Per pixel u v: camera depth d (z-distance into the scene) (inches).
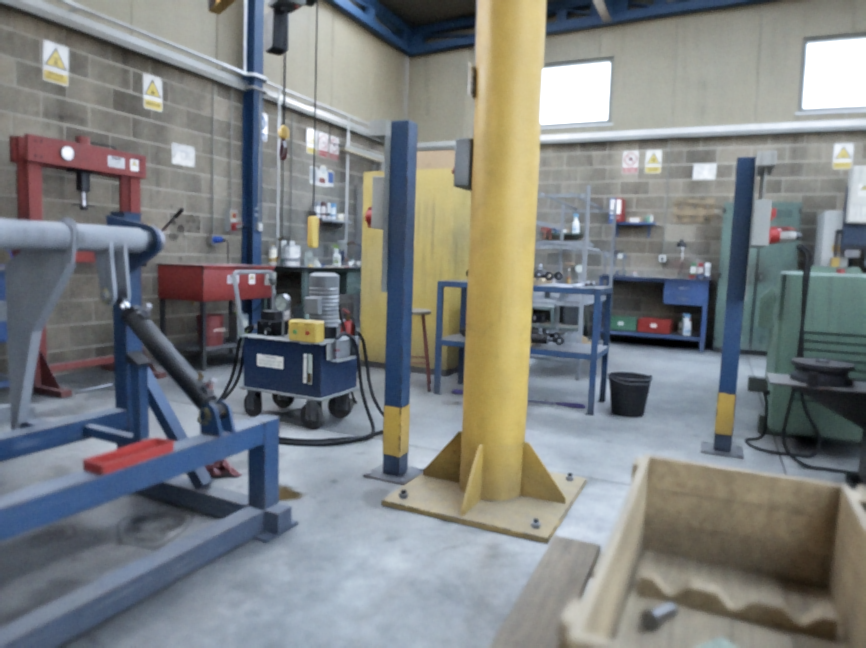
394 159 103.90
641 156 317.23
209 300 200.81
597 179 328.21
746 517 61.84
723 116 299.56
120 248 84.05
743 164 123.47
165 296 205.94
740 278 125.46
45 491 56.17
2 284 141.10
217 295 203.89
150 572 67.17
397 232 104.77
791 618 51.64
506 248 93.25
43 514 55.49
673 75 308.13
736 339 126.71
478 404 96.85
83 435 88.80
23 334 83.28
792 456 121.63
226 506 87.67
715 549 63.42
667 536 65.50
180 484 92.67
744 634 51.16
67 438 86.72
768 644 49.78
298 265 260.71
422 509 93.24
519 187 92.57
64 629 58.05
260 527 83.84
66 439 86.59
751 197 123.33
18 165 158.29
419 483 104.03
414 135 104.28
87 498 59.53
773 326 142.80
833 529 58.40
